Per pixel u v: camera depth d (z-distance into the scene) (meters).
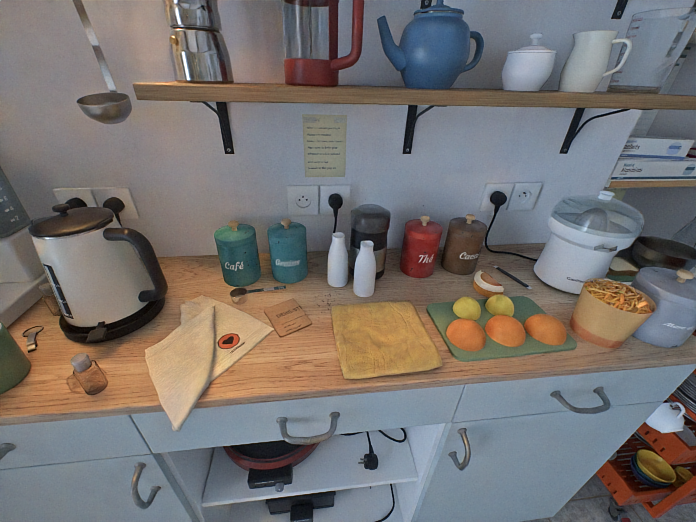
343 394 0.504
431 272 0.777
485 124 0.751
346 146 0.741
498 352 0.559
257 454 0.772
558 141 0.795
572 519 1.069
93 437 0.505
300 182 0.774
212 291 0.708
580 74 0.586
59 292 0.526
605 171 0.857
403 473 0.806
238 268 0.696
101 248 0.523
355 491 1.035
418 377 0.517
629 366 0.559
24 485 0.556
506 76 0.592
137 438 0.520
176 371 0.496
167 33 0.591
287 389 0.491
